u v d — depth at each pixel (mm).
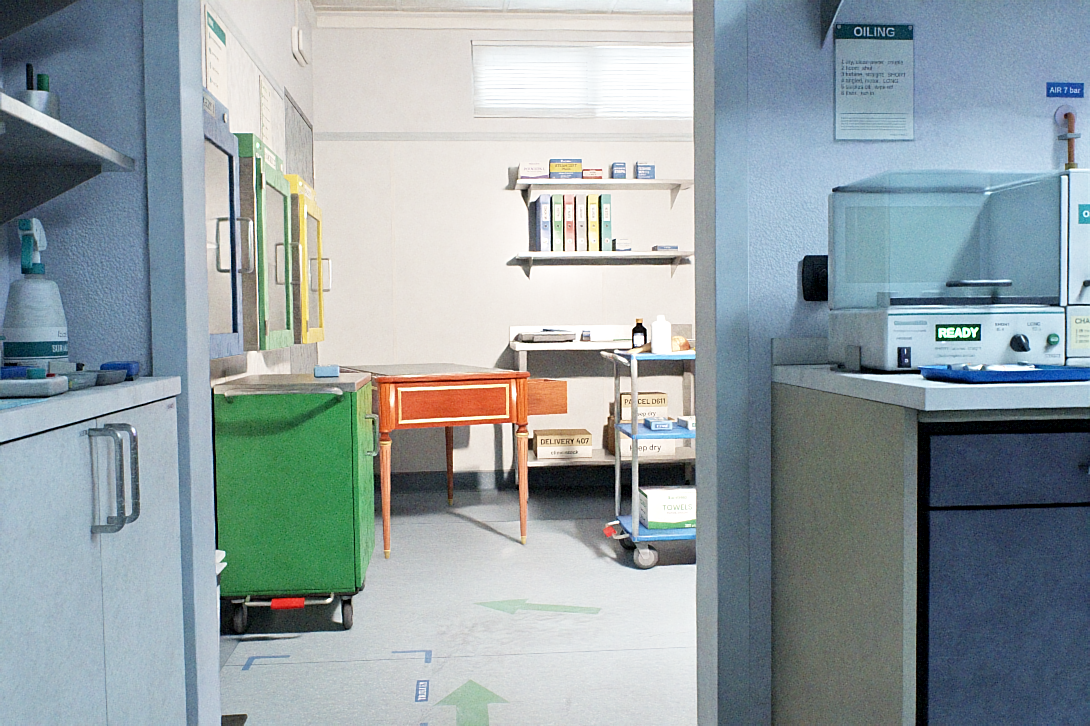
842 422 1540
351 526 3215
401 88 5827
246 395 3169
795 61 1865
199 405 1865
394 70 5819
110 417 1413
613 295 5988
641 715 2534
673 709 2570
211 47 3279
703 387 1969
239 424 3171
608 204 5662
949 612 1349
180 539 1763
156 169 1767
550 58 5925
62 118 1756
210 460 1942
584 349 5987
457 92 5856
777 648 1870
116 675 1417
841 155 1880
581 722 2495
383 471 4211
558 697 2663
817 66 1869
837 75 1869
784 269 1880
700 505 2009
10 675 1079
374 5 5675
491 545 4470
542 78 5914
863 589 1470
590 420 6009
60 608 1220
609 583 3803
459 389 4345
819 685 1655
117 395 1420
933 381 1366
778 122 1867
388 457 4214
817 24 1865
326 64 5784
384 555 4304
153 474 1611
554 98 5933
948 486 1342
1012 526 1349
